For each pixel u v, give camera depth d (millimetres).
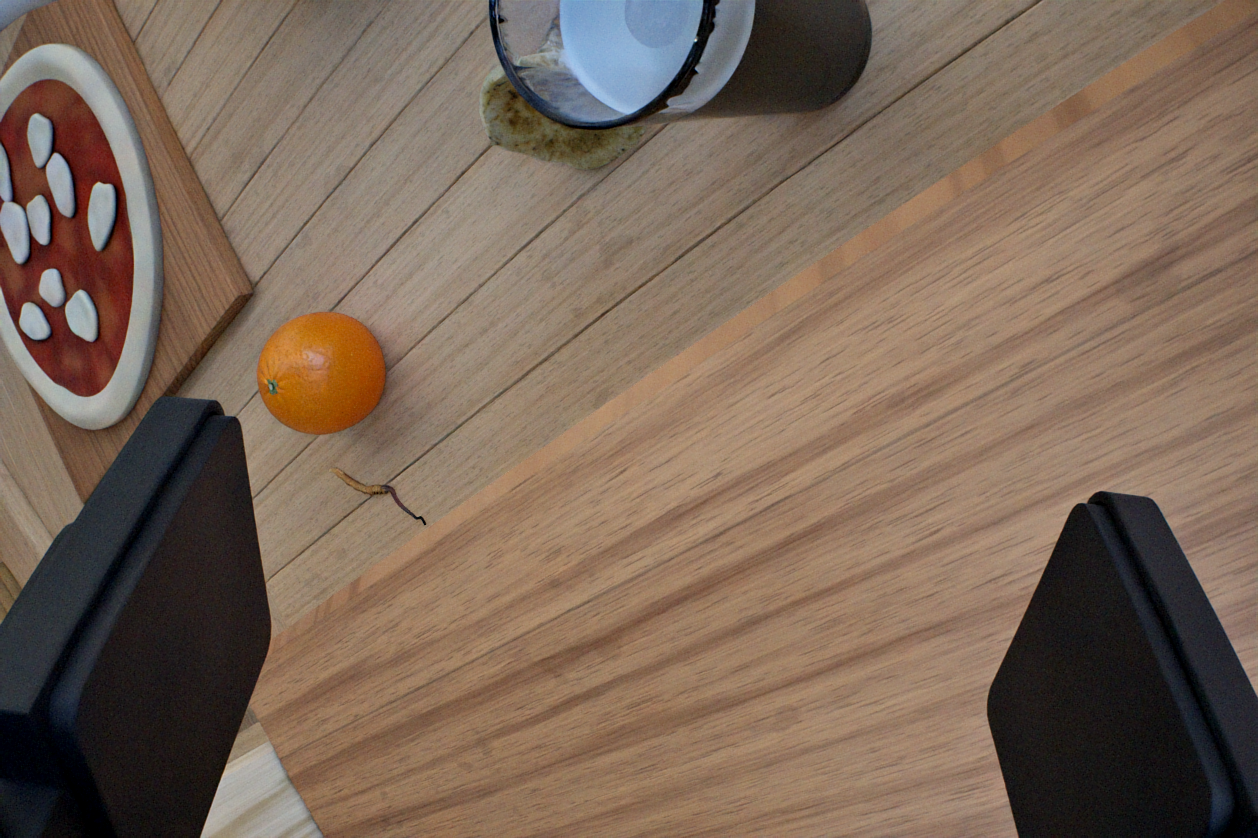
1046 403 152
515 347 468
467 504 236
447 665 253
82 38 569
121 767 72
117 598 72
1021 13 302
